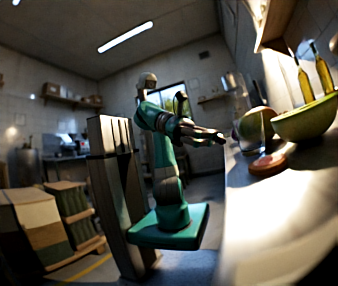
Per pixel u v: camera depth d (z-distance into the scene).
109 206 0.452
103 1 1.985
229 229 0.082
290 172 0.124
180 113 0.352
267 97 1.444
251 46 1.509
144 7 2.275
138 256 0.399
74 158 2.374
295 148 0.193
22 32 1.951
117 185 0.509
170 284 0.268
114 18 2.383
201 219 0.431
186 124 0.336
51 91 2.699
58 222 0.625
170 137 0.338
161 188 0.465
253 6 1.004
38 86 2.683
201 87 3.132
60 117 3.018
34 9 1.657
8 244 0.236
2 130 1.709
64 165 2.680
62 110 3.125
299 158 0.144
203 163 2.777
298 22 0.499
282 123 0.213
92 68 3.802
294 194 0.077
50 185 0.903
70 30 2.366
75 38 2.601
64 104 3.225
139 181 0.636
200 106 3.064
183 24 2.827
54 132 2.755
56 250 0.471
